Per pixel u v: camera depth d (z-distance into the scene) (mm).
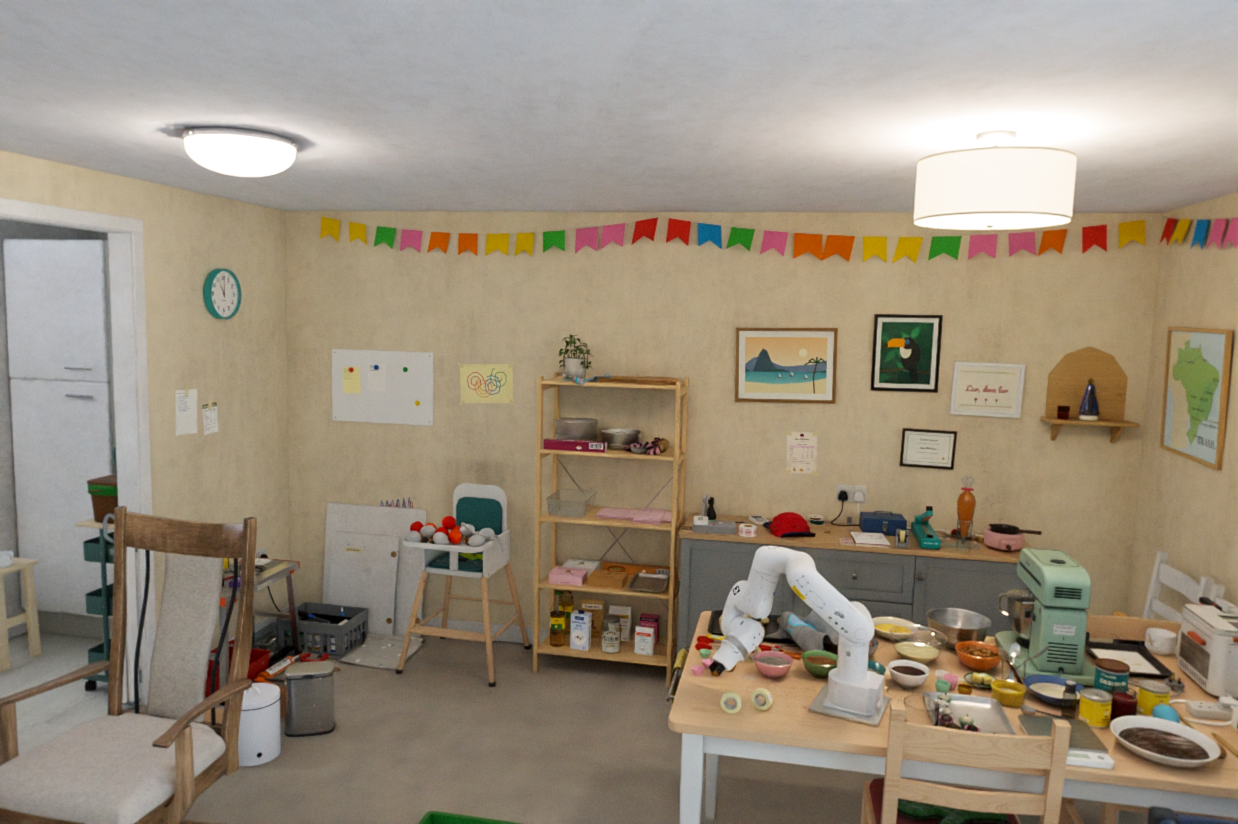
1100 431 4090
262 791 3256
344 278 4767
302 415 4903
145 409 3810
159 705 2758
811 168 3020
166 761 2447
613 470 4577
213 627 2768
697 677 2567
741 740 2303
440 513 4797
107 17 1610
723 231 4339
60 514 4582
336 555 4868
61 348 4476
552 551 4630
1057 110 2119
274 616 4516
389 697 4071
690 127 2416
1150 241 3966
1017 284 4096
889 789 2144
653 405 4499
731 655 2362
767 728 2258
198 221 4111
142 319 3767
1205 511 3418
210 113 2397
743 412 4411
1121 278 4006
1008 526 3987
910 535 4140
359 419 4823
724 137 2539
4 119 2549
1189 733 2225
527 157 2950
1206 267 3507
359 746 3609
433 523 4812
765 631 2954
